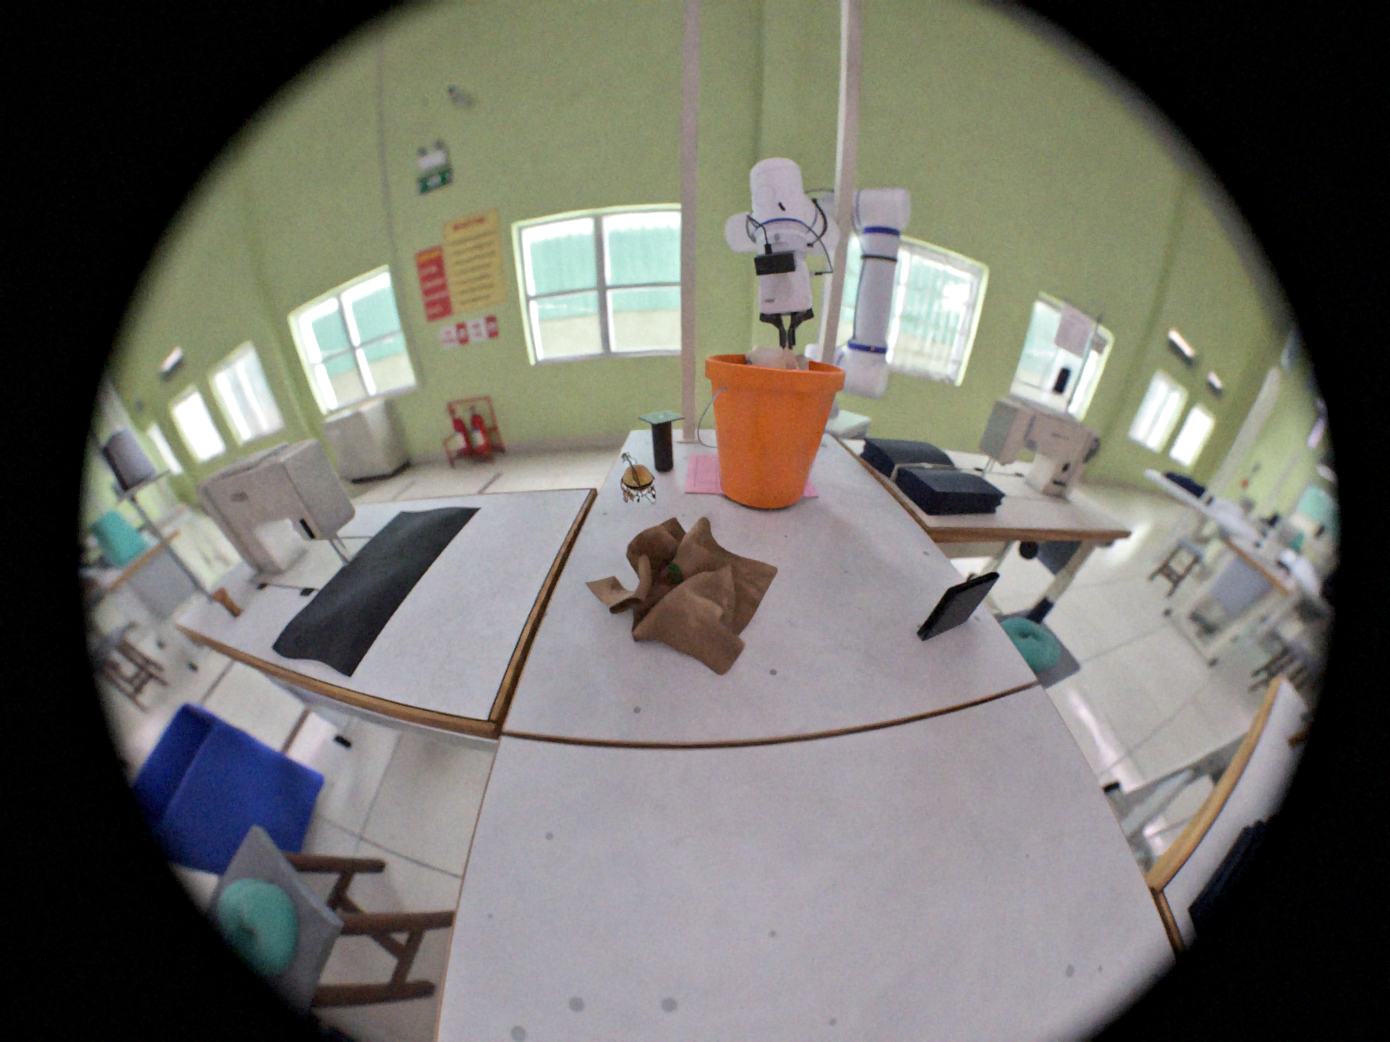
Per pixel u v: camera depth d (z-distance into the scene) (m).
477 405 2.569
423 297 1.853
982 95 0.822
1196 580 1.396
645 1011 0.100
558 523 0.586
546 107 1.079
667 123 1.283
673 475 0.753
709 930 0.154
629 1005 0.103
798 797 0.242
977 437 2.955
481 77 0.782
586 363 2.459
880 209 0.640
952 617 0.362
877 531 0.585
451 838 0.587
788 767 0.266
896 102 1.053
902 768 0.253
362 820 0.533
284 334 1.599
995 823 0.190
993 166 1.232
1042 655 0.587
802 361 0.597
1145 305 1.586
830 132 1.303
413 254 1.599
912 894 0.160
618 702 0.318
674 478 0.740
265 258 1.039
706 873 0.191
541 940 0.133
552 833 0.206
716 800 0.242
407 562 0.465
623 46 0.821
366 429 2.191
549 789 0.237
